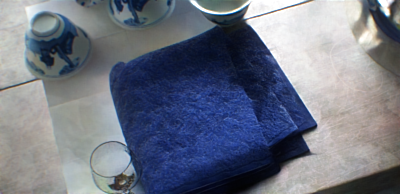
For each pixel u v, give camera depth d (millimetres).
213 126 901
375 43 953
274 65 969
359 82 960
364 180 908
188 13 1020
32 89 974
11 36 1014
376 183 928
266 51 979
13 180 915
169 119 908
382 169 903
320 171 905
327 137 925
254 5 1023
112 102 960
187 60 939
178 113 911
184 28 1009
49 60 958
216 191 885
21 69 989
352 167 905
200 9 943
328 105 946
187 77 933
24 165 924
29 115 956
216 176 875
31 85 977
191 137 895
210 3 1005
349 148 917
